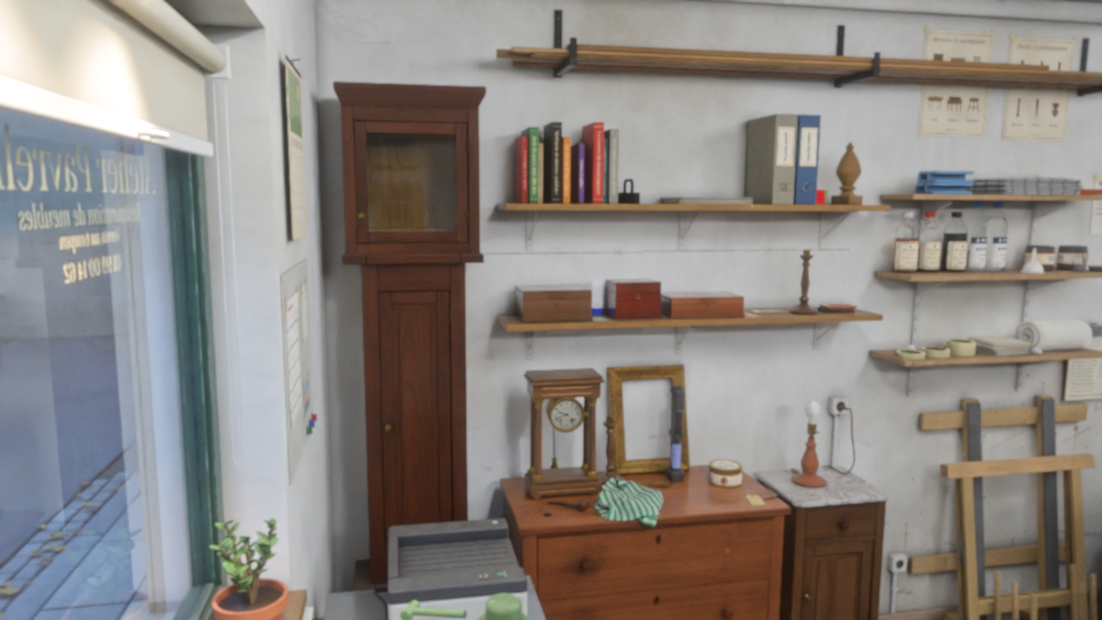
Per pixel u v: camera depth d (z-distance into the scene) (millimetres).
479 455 2839
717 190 2877
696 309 2709
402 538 2079
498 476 2865
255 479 1608
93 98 873
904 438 3186
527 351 2816
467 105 2383
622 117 2769
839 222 2993
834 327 3052
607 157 2600
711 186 2870
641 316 2694
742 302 2733
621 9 2715
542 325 2570
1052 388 3295
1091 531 3443
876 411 3142
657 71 2743
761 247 2944
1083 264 3057
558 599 2452
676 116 2807
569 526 2409
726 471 2717
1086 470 3391
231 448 1589
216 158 1507
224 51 1403
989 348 2989
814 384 3070
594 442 2630
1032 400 3284
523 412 2850
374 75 2584
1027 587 3417
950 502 3274
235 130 1507
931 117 3005
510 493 2665
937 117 3011
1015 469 3144
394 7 2567
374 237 2384
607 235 2819
